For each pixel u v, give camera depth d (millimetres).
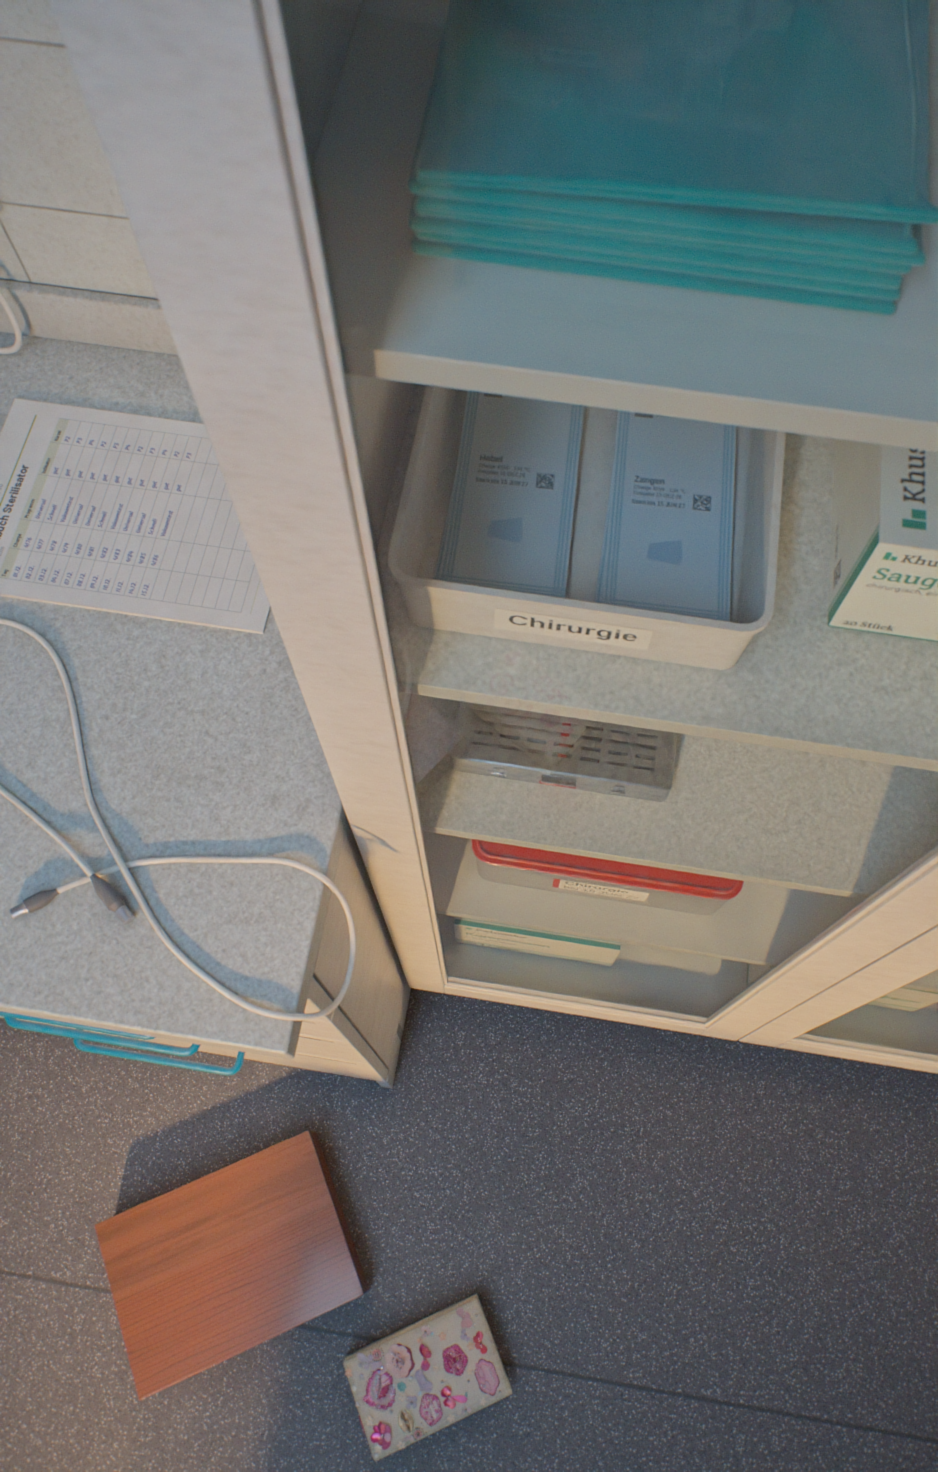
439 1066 1660
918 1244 1568
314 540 486
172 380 1040
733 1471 1458
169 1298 1463
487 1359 1457
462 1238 1567
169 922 835
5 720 900
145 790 877
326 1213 1505
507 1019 1688
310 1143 1541
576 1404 1487
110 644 928
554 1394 1492
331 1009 827
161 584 947
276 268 340
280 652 927
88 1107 1634
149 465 996
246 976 819
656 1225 1575
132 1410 1481
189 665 921
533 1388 1494
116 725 899
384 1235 1568
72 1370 1499
